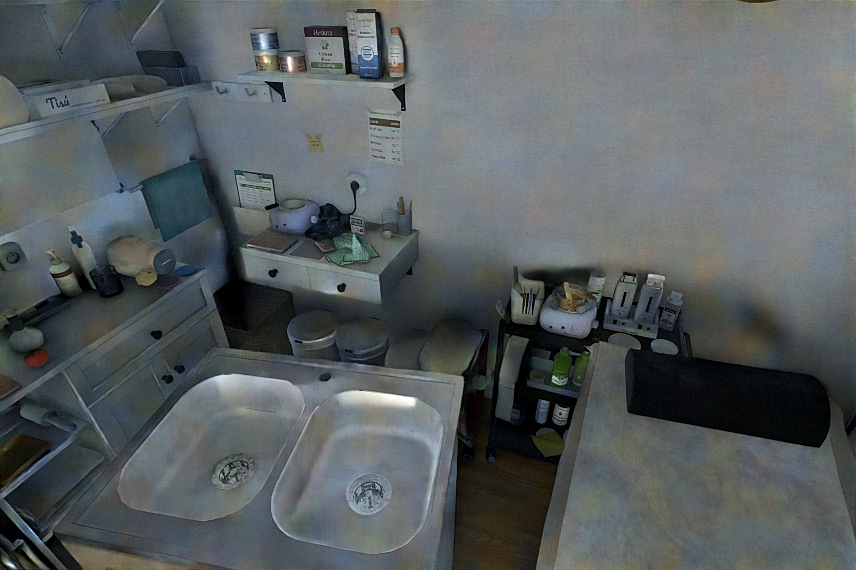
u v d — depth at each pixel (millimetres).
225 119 2066
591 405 1283
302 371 1359
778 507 1047
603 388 1324
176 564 940
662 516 1049
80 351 1435
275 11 1722
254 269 1933
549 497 1913
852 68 1230
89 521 985
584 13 1380
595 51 1421
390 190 1948
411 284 2176
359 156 1916
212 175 2273
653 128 1473
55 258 1586
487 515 1853
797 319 1621
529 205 1759
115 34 1737
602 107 1494
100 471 1641
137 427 1701
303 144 1985
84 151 1566
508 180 1737
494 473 2011
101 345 1500
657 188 1562
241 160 2157
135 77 1714
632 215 1639
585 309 1580
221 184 2283
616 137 1526
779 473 1105
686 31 1315
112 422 1591
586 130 1548
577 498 1088
